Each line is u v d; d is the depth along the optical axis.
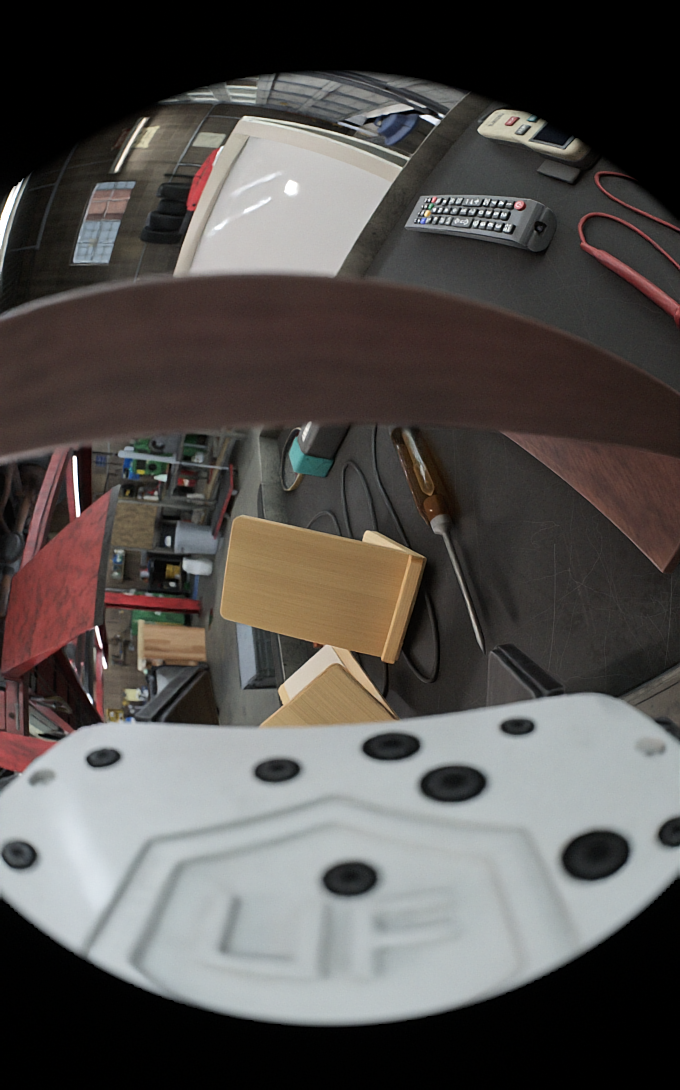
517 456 0.217
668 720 0.056
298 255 0.627
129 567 8.343
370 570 0.286
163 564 8.501
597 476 0.150
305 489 0.506
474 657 0.235
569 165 0.118
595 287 0.150
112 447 7.875
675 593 0.122
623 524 0.136
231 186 0.446
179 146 2.845
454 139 0.227
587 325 0.162
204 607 6.311
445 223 0.234
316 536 0.285
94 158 2.355
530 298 0.198
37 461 2.469
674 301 0.096
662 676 0.101
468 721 0.053
